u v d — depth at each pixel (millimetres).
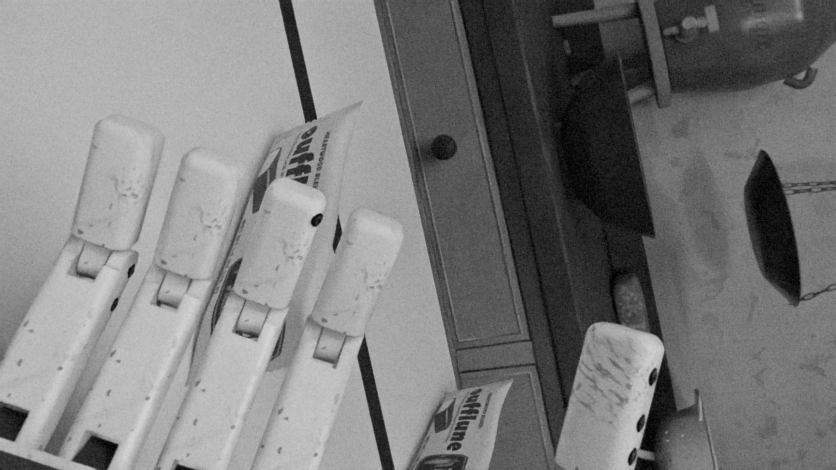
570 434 122
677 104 1239
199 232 145
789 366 1216
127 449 137
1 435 133
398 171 541
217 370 147
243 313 154
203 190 142
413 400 480
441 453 439
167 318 148
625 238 1281
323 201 148
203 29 325
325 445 148
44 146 226
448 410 492
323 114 432
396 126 557
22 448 124
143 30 284
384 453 421
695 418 1021
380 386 434
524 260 799
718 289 1247
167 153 284
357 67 502
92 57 254
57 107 234
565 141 826
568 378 766
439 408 509
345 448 377
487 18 756
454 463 425
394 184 527
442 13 804
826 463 1209
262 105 364
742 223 1220
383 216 152
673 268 1272
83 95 246
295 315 258
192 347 275
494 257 813
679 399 1293
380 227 146
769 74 984
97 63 256
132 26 278
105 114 255
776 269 872
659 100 1045
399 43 828
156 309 148
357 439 392
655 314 1276
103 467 136
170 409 257
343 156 316
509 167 794
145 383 142
